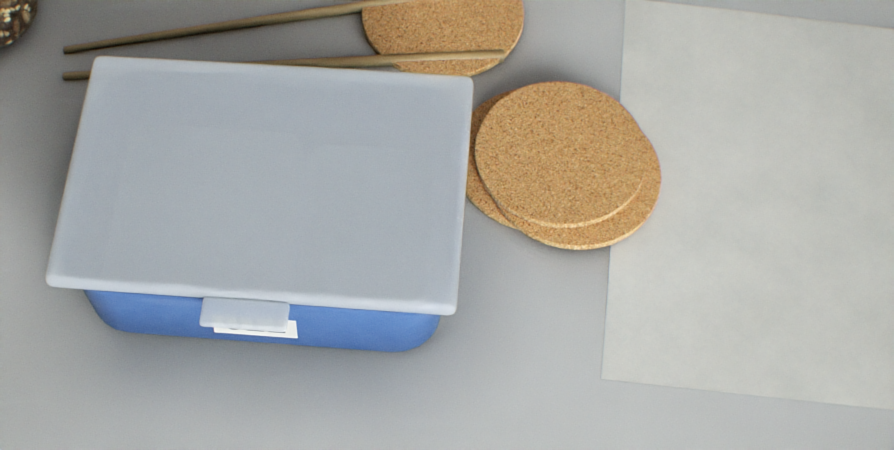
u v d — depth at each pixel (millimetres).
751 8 904
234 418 798
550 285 825
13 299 837
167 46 910
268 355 814
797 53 887
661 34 897
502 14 903
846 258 823
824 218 835
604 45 896
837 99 871
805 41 891
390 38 899
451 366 806
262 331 795
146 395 807
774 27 896
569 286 824
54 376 814
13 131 888
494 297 823
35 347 823
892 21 896
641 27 900
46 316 831
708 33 896
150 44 912
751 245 830
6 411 806
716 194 845
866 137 858
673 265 826
